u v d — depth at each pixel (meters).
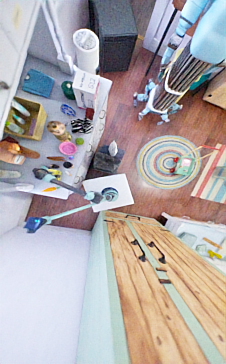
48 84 0.719
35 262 1.097
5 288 0.826
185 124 1.853
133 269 0.712
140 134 1.773
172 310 0.518
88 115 0.765
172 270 0.789
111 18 1.120
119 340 0.379
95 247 1.163
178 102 1.773
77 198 1.802
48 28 0.542
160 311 0.501
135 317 0.456
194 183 2.077
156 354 0.368
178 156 1.932
